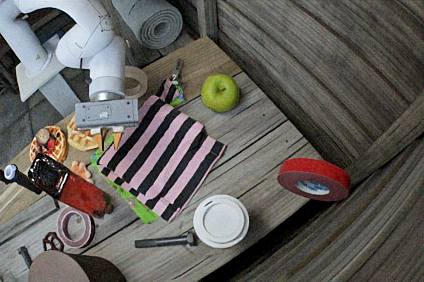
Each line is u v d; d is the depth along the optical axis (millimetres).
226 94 589
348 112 511
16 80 1600
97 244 511
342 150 609
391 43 331
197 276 482
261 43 654
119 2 860
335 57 460
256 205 556
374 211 222
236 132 637
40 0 303
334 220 391
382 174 367
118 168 543
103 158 544
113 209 540
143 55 889
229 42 799
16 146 1527
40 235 496
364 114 477
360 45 395
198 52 758
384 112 421
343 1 365
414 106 303
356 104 483
